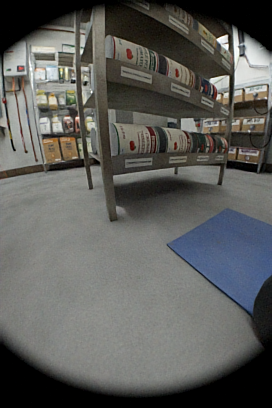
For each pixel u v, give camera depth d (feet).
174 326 0.533
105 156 1.237
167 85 1.292
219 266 0.839
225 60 1.624
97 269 0.902
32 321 0.508
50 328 0.496
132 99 1.777
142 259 0.993
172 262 0.948
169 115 3.038
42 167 6.641
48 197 2.444
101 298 0.693
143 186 2.929
